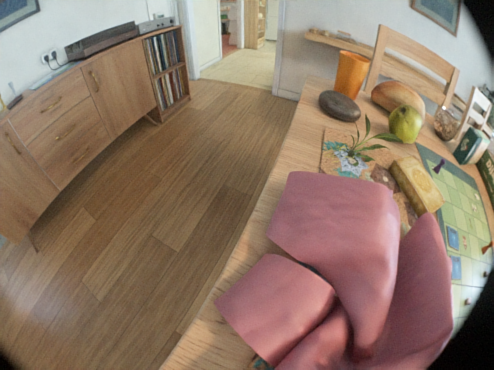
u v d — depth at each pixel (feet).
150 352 1.647
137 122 5.489
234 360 0.288
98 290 2.244
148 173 4.009
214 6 7.100
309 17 3.890
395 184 0.590
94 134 3.339
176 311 2.141
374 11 2.720
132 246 2.855
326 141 0.793
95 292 2.209
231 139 4.653
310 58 4.741
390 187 0.584
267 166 3.988
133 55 3.479
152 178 3.905
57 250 2.636
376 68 1.544
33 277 2.097
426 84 1.217
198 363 0.284
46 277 2.186
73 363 1.159
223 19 14.842
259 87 6.718
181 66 5.385
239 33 10.541
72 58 2.766
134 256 2.731
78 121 2.897
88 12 2.913
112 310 2.044
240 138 4.665
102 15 3.297
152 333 1.870
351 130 0.862
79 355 1.320
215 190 3.631
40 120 2.154
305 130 0.865
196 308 2.181
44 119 2.223
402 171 0.560
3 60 1.588
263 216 0.573
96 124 3.311
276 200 0.610
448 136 0.703
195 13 6.307
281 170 0.699
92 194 3.635
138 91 4.036
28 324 1.329
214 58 8.915
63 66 2.719
